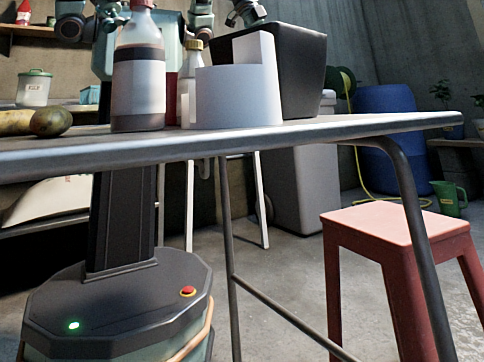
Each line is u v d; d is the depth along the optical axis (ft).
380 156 9.257
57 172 0.745
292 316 2.209
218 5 9.430
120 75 1.304
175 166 7.299
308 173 6.662
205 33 4.155
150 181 3.862
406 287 2.266
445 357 1.418
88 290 3.134
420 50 11.180
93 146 0.802
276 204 6.985
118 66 1.325
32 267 5.498
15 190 5.702
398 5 12.094
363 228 2.684
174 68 3.810
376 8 12.862
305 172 6.627
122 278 3.335
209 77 1.286
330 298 2.826
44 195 4.888
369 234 2.579
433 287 1.493
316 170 6.795
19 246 5.496
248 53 1.415
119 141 0.845
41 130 1.082
